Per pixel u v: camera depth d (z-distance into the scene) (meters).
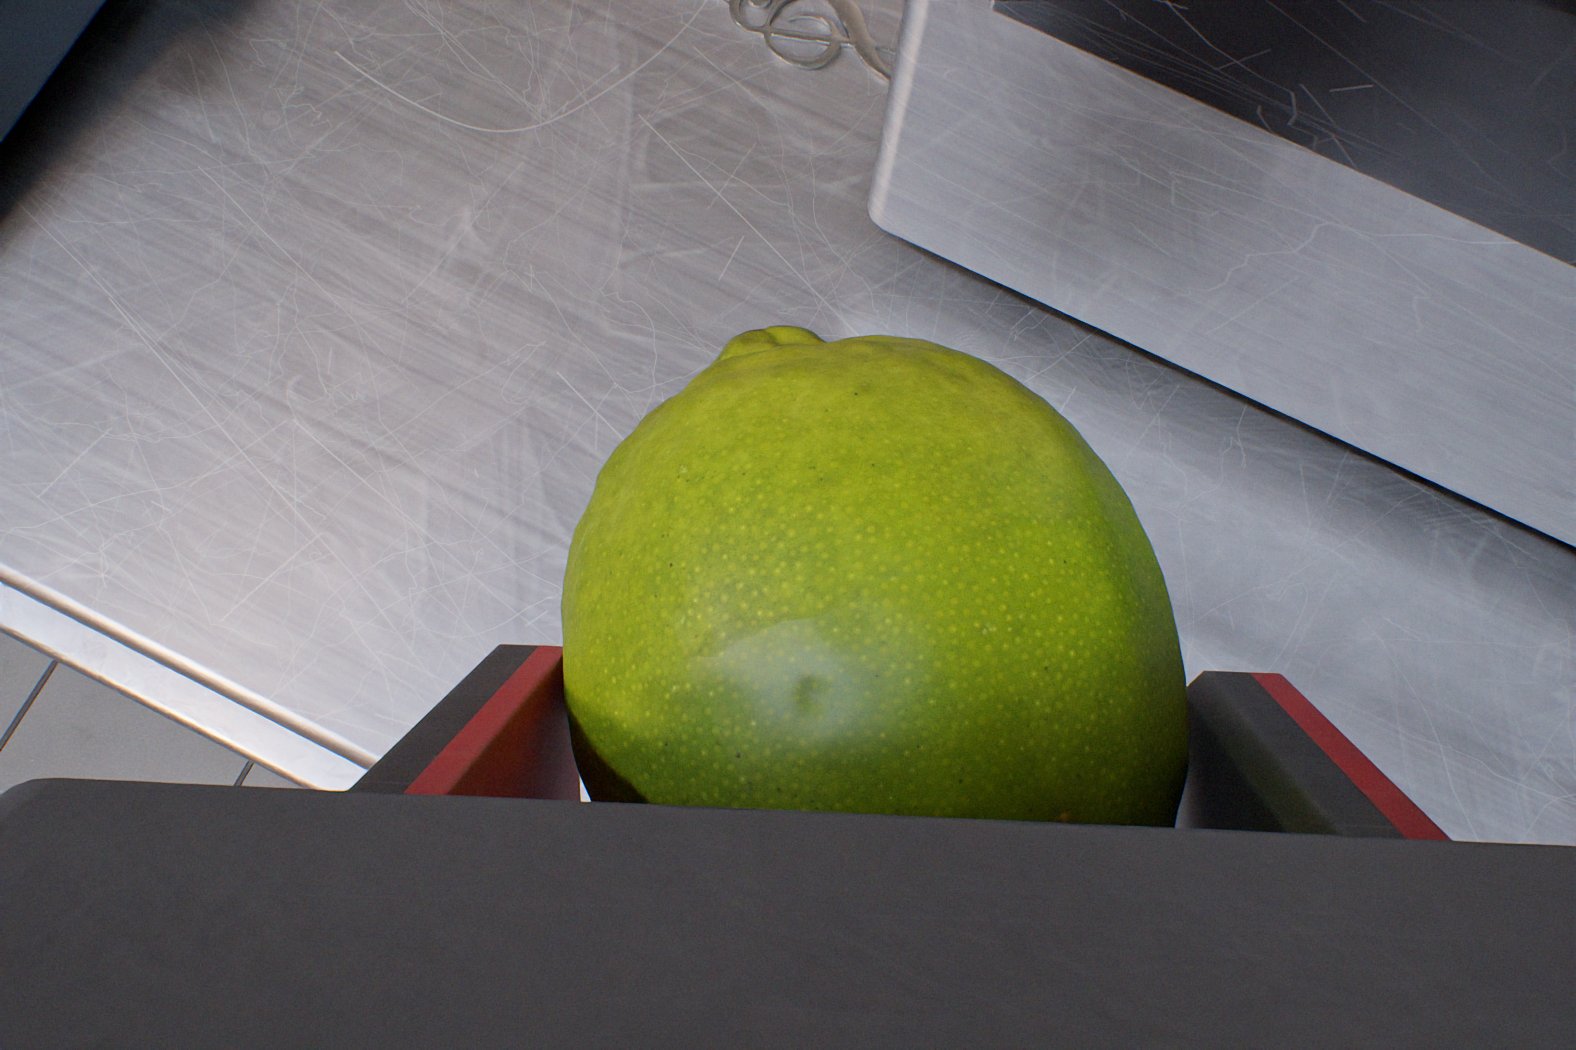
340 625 0.281
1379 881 0.059
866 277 0.305
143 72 0.311
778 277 0.304
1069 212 0.247
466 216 0.305
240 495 0.287
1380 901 0.058
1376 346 0.241
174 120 0.308
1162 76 0.201
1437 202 0.199
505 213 0.305
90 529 0.284
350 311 0.298
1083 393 0.299
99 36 0.313
